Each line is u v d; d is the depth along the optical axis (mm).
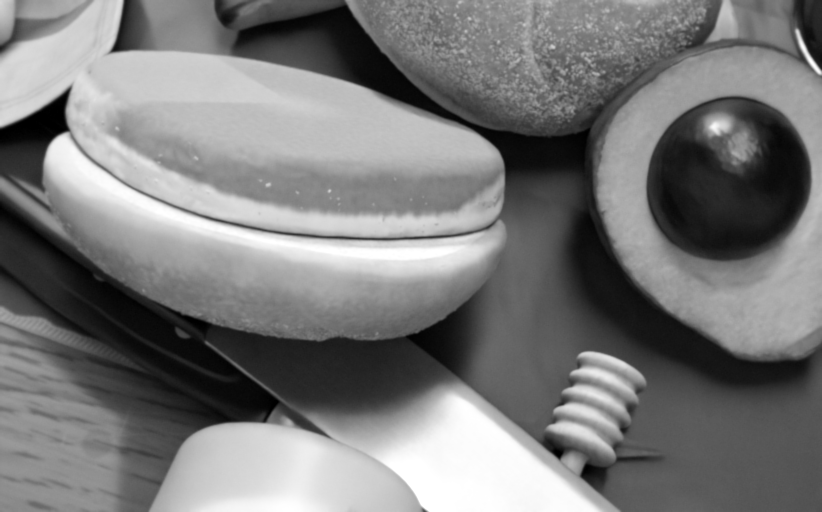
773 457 341
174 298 271
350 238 281
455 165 295
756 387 349
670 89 319
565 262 362
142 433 336
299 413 319
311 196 271
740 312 331
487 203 306
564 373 348
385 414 322
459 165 297
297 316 272
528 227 366
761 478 339
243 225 273
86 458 333
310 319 273
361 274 266
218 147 269
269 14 379
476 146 317
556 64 333
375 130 308
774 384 350
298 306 269
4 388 339
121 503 328
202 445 282
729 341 332
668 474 338
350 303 269
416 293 274
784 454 342
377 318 274
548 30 329
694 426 344
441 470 316
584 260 363
